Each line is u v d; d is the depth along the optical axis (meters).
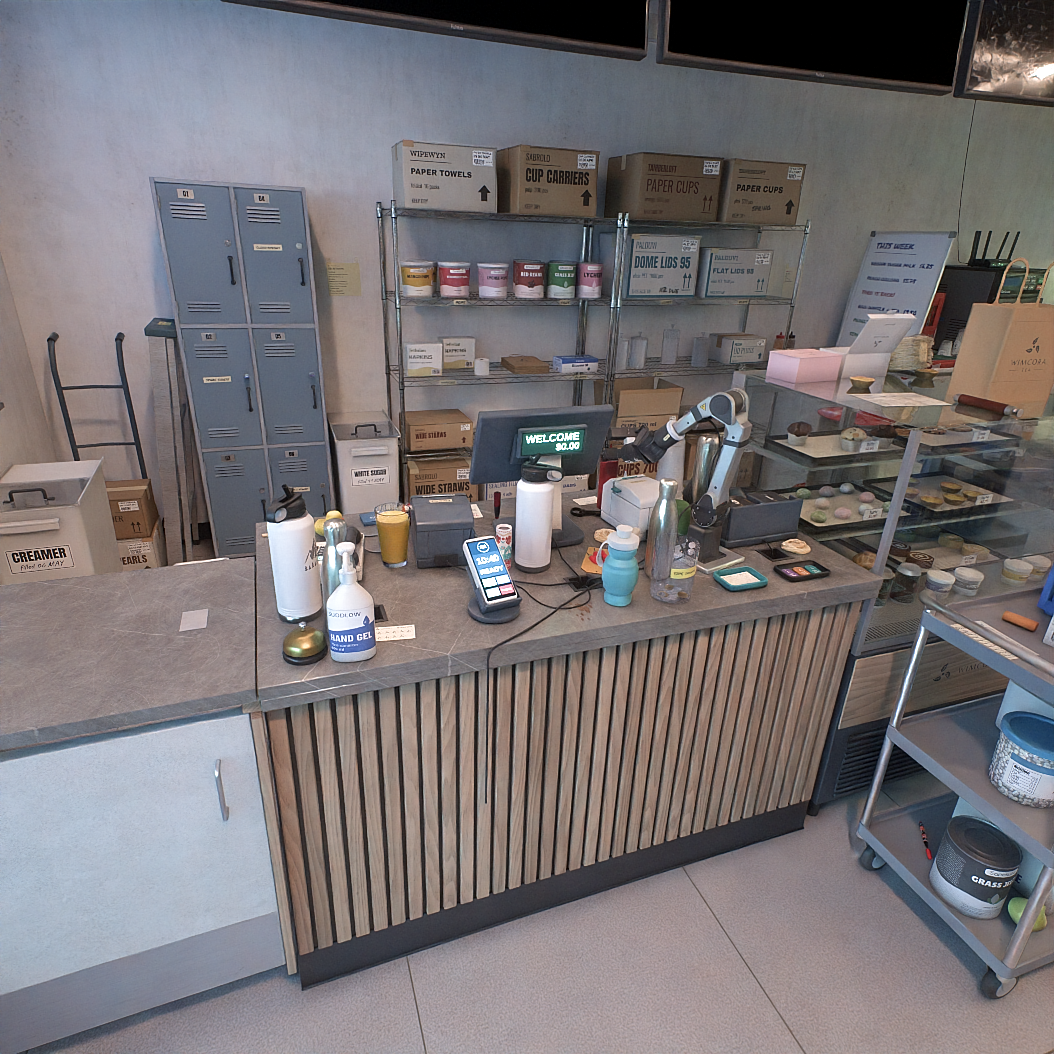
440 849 1.655
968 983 1.745
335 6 1.447
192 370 3.163
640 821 1.881
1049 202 5.145
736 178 3.738
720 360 4.357
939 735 1.834
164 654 1.347
